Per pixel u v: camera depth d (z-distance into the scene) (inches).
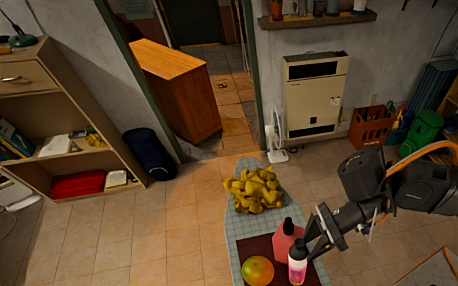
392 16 63.39
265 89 71.01
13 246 66.54
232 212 29.33
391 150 90.92
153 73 70.90
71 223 70.98
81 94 55.72
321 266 25.49
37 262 63.96
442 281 27.52
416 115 83.95
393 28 65.96
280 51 63.49
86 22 49.53
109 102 63.15
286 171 84.05
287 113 74.44
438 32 70.09
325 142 93.13
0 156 59.11
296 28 60.05
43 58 46.18
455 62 73.70
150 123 70.65
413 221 72.71
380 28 65.10
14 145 57.73
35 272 62.39
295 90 68.81
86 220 71.63
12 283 60.70
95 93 60.60
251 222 28.54
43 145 63.45
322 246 16.73
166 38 132.11
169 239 68.31
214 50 138.30
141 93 63.32
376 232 70.38
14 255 65.02
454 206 12.01
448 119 77.95
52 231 69.37
